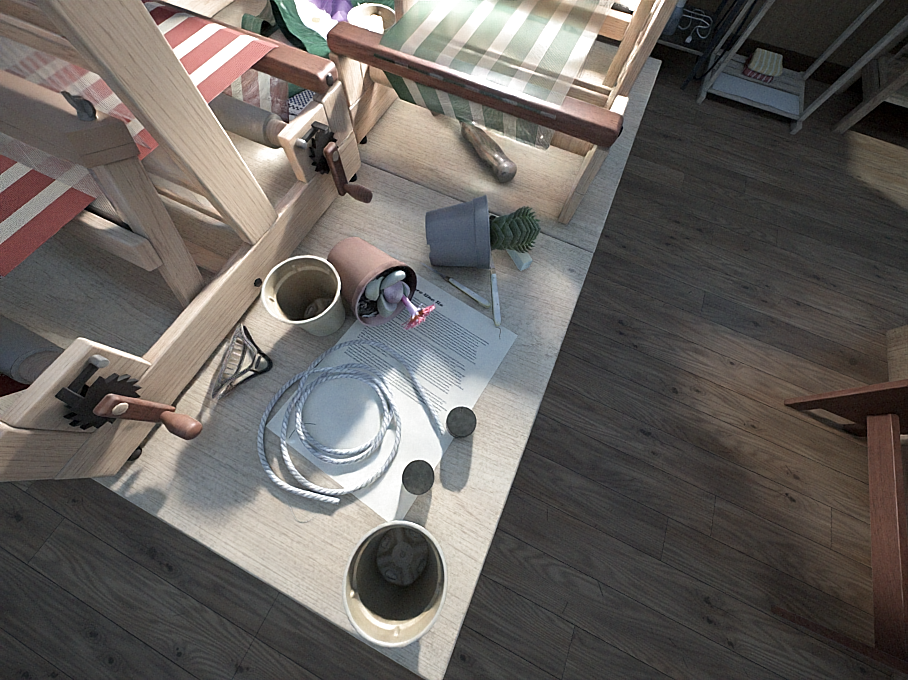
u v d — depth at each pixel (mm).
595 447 1100
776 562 996
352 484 380
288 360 432
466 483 385
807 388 1210
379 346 439
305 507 369
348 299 398
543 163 587
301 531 360
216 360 428
